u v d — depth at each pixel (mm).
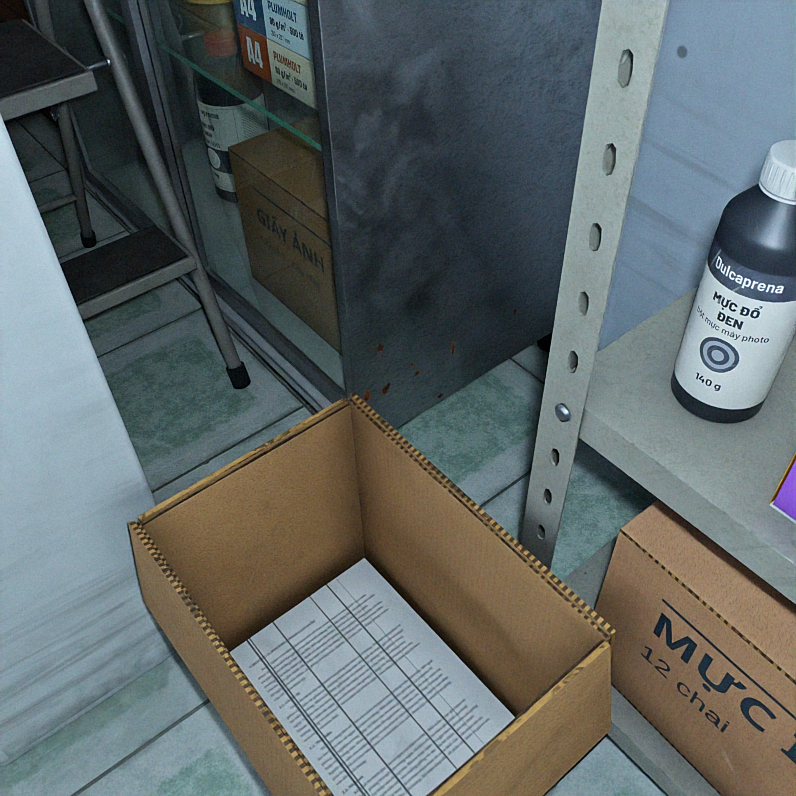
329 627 882
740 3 772
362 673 844
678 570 606
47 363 574
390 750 787
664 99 894
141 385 1201
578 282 489
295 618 890
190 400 1176
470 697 823
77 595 733
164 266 1029
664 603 631
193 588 778
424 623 883
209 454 1103
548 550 680
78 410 616
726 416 528
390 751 786
